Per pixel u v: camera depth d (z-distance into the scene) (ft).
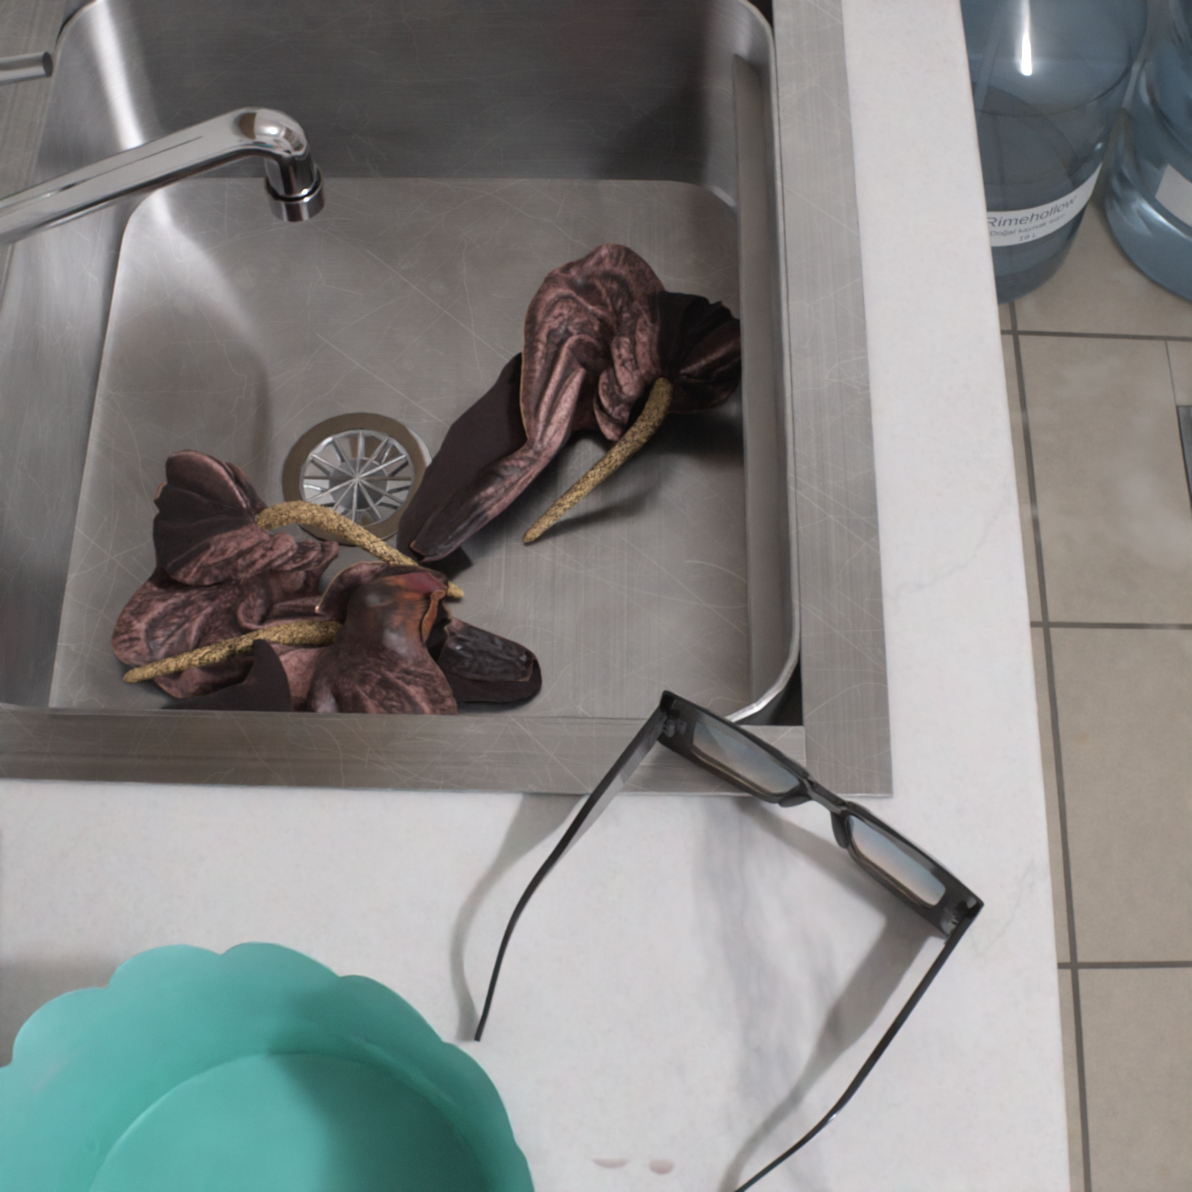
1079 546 6.129
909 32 3.220
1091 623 6.012
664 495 3.426
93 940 2.505
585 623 3.314
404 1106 2.404
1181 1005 5.464
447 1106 2.309
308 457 3.455
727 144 3.579
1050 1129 2.406
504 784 2.600
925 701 2.670
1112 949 5.540
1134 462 6.271
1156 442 6.306
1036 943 2.517
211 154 2.581
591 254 3.529
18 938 2.504
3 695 2.990
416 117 3.576
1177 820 5.718
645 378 3.354
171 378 3.527
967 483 2.825
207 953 2.111
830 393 2.879
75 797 2.594
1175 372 6.432
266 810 2.590
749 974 2.497
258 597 3.271
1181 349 6.474
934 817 2.595
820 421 2.857
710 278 3.636
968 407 2.883
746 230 3.178
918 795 2.609
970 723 2.656
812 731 2.639
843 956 2.509
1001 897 2.545
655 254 3.659
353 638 3.026
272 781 2.598
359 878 2.550
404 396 3.513
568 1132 2.403
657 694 3.257
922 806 2.602
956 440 2.857
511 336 3.573
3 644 2.987
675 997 2.483
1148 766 5.796
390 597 3.002
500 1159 2.202
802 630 2.706
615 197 3.719
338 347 3.559
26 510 3.100
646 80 3.477
